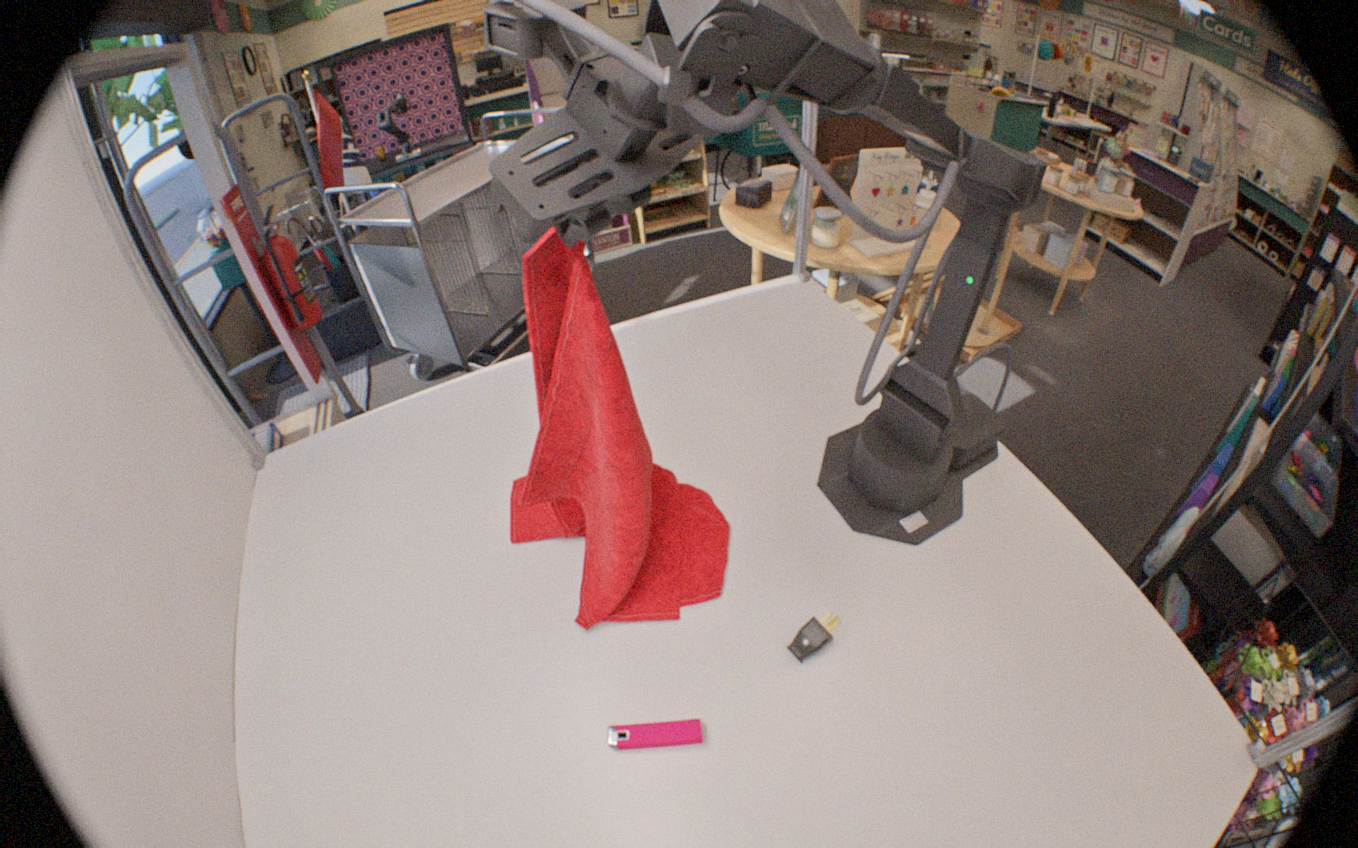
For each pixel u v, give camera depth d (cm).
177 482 49.9
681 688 49.9
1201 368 218.6
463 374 236.0
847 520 62.5
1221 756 32.2
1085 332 242.0
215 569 53.3
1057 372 217.8
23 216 20.8
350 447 77.1
